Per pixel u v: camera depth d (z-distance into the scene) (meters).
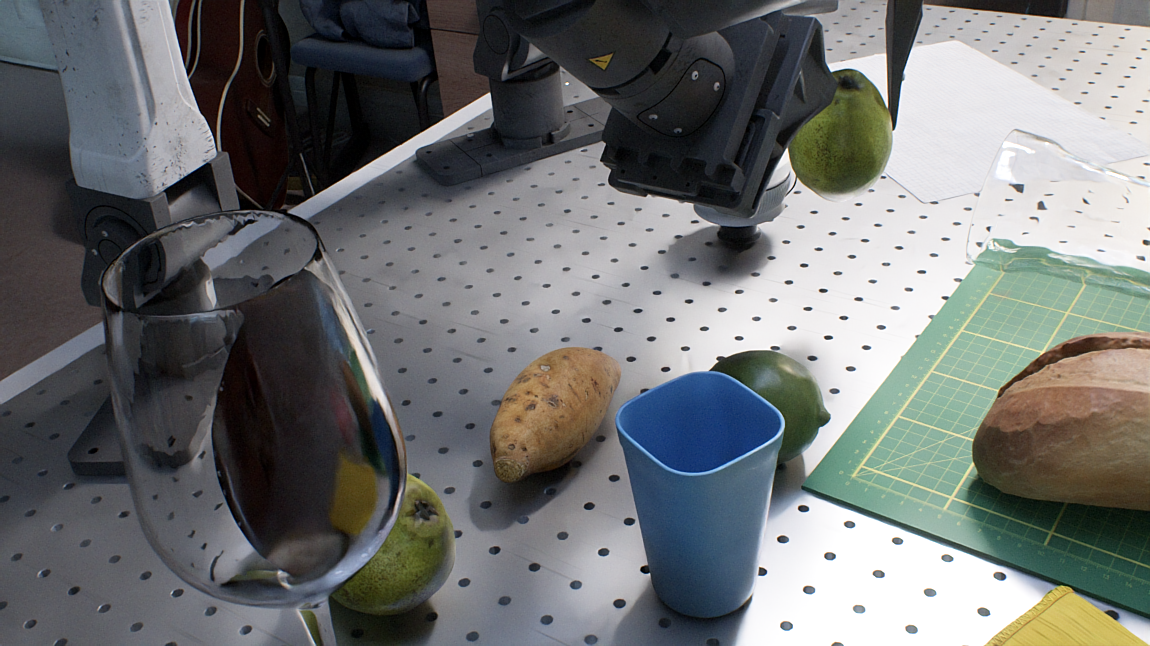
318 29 2.545
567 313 0.767
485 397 0.694
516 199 0.923
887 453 0.615
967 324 0.712
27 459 0.679
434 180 0.962
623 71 0.483
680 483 0.470
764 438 0.510
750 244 0.826
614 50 0.471
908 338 0.710
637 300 0.774
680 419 0.533
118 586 0.582
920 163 0.913
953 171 0.896
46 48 3.926
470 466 0.639
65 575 0.592
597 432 0.656
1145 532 0.551
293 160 2.460
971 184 0.875
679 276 0.796
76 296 2.608
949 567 0.546
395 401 0.698
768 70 0.547
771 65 0.547
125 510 0.632
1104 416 0.521
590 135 0.994
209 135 0.655
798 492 0.599
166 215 0.631
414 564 0.510
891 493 0.588
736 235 0.821
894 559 0.553
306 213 0.936
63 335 2.465
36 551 0.609
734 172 0.520
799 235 0.831
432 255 0.851
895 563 0.551
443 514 0.523
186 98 0.633
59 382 0.747
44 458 0.678
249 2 2.602
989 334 0.701
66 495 0.647
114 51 0.584
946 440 0.620
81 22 0.581
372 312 0.789
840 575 0.547
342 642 0.538
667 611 0.537
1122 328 0.695
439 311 0.783
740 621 0.528
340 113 3.284
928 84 1.049
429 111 3.095
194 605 0.566
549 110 0.968
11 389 0.750
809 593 0.547
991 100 1.007
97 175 0.624
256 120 2.621
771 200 0.788
